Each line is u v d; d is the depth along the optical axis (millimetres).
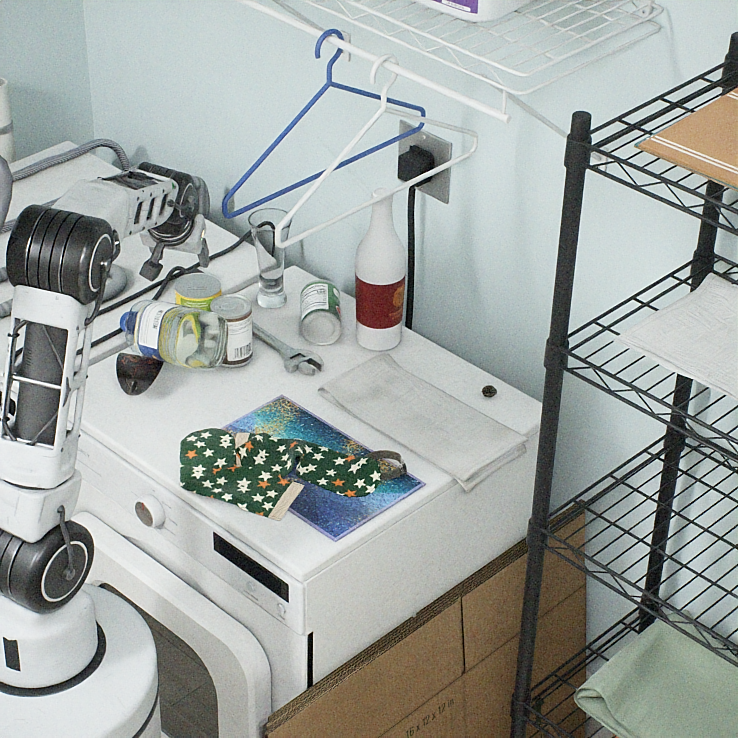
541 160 2783
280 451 2687
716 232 2540
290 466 2645
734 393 2277
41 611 2251
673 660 2810
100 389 2817
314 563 2494
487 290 3000
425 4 2462
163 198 2426
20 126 3518
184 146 3455
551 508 3120
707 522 2857
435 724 2850
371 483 2620
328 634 2596
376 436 2734
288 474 2647
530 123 2767
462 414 2769
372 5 2911
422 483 2637
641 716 2730
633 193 2675
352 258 3226
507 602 2883
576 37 2403
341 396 2794
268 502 2592
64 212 2125
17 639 2272
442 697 2839
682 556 2932
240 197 3394
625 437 2909
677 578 2963
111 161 3662
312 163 3194
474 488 2718
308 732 2611
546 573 2939
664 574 2982
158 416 2763
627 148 2646
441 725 2864
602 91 2635
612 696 2726
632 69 2578
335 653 2633
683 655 2812
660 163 2613
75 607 2310
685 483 2855
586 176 2729
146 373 2776
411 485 2632
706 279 2477
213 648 2662
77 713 2294
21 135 3529
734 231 2071
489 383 2854
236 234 3454
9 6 3374
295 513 2574
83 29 3526
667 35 2508
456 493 2685
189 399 2801
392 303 2865
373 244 2812
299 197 3263
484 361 3083
